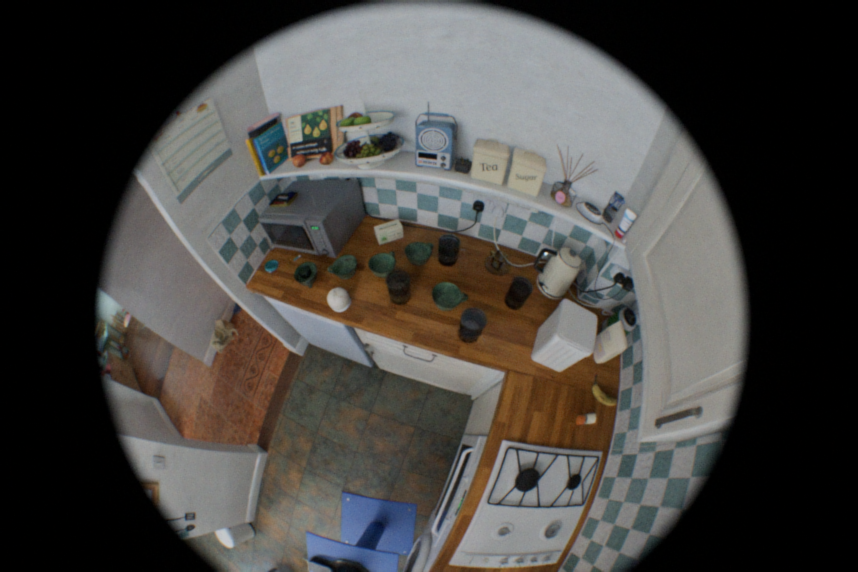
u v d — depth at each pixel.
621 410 0.741
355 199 1.054
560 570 0.417
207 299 1.604
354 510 1.298
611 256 0.731
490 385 1.123
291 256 1.128
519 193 0.697
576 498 0.608
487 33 0.247
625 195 0.590
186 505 0.459
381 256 1.044
